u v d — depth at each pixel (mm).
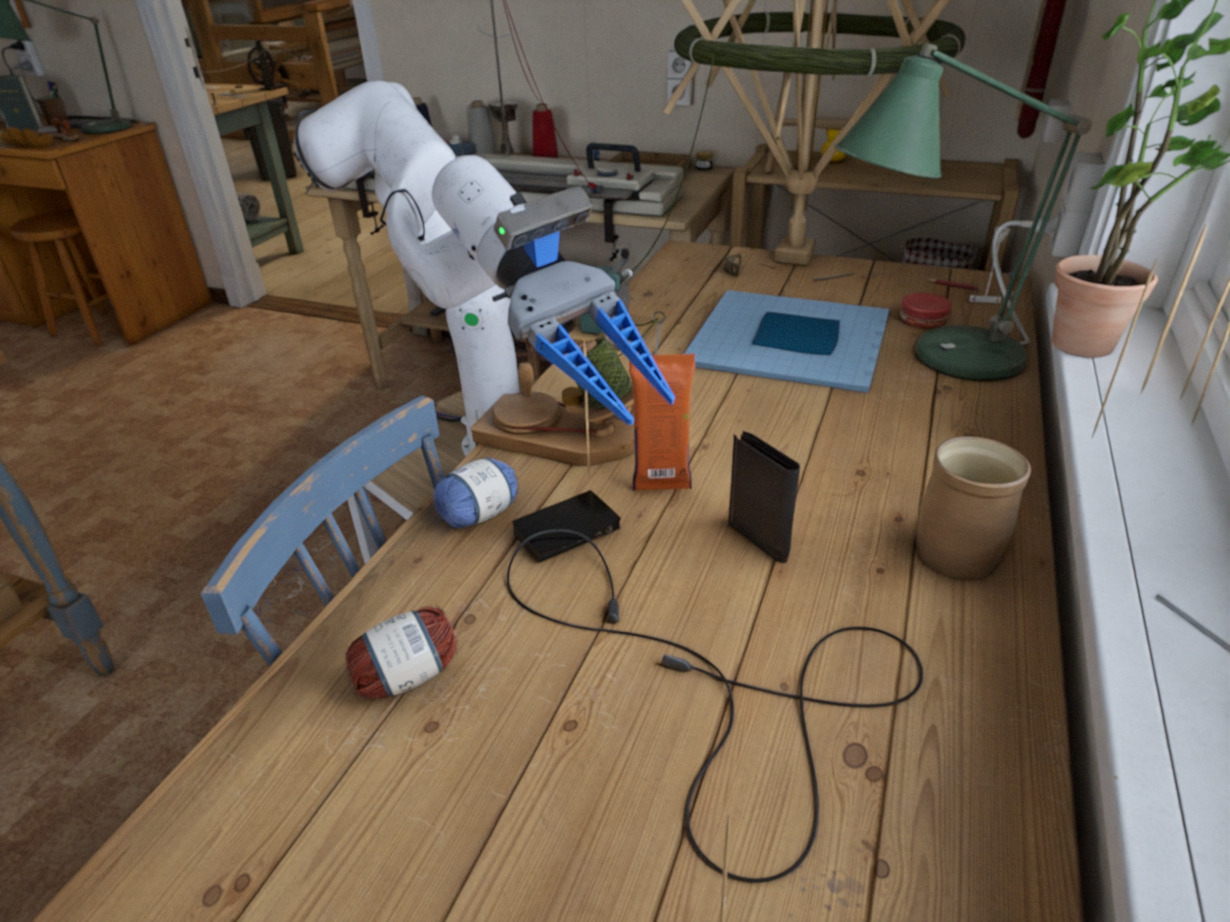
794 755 730
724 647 838
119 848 677
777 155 1592
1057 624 850
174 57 2996
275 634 1925
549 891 637
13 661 1879
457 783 717
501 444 1150
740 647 837
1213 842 508
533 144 2523
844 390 1261
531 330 758
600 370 1059
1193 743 566
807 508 1023
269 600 2020
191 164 3201
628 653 835
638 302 1559
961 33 1393
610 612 866
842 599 889
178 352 3180
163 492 2412
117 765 1640
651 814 688
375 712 783
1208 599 679
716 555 955
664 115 2464
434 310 2925
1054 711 761
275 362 3085
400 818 691
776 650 832
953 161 2222
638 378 954
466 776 723
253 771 733
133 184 3120
